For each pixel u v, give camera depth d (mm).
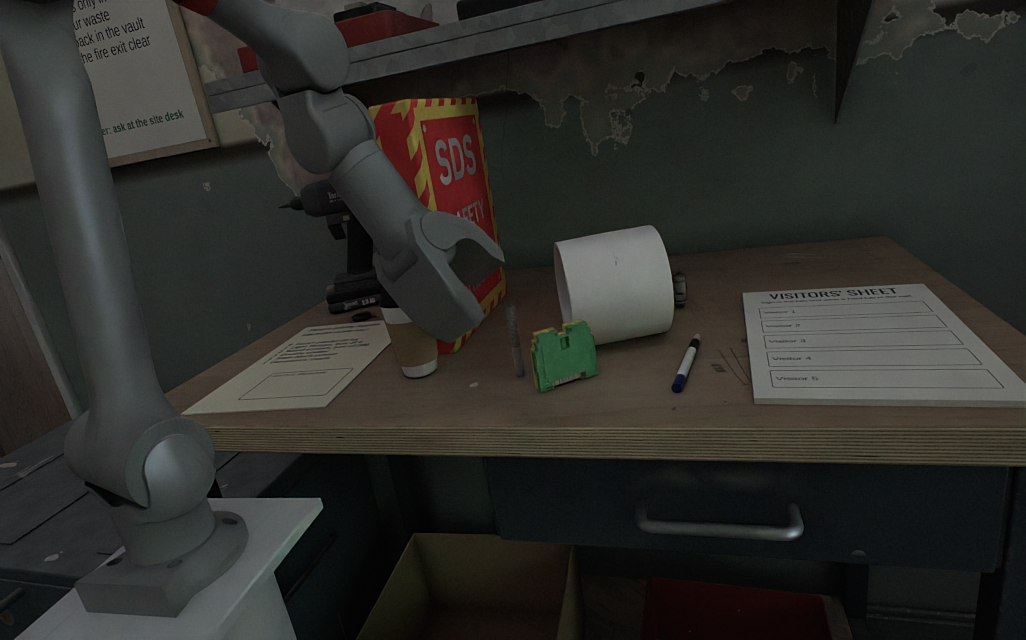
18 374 2269
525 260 1136
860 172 924
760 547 556
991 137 861
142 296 1459
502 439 566
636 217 1047
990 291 929
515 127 1053
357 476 1309
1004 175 872
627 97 983
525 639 1174
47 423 2361
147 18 1175
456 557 1229
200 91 1199
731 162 972
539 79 1013
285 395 720
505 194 1102
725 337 668
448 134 778
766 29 894
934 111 869
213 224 1320
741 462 531
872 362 543
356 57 815
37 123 381
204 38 1168
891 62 864
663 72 955
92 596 438
